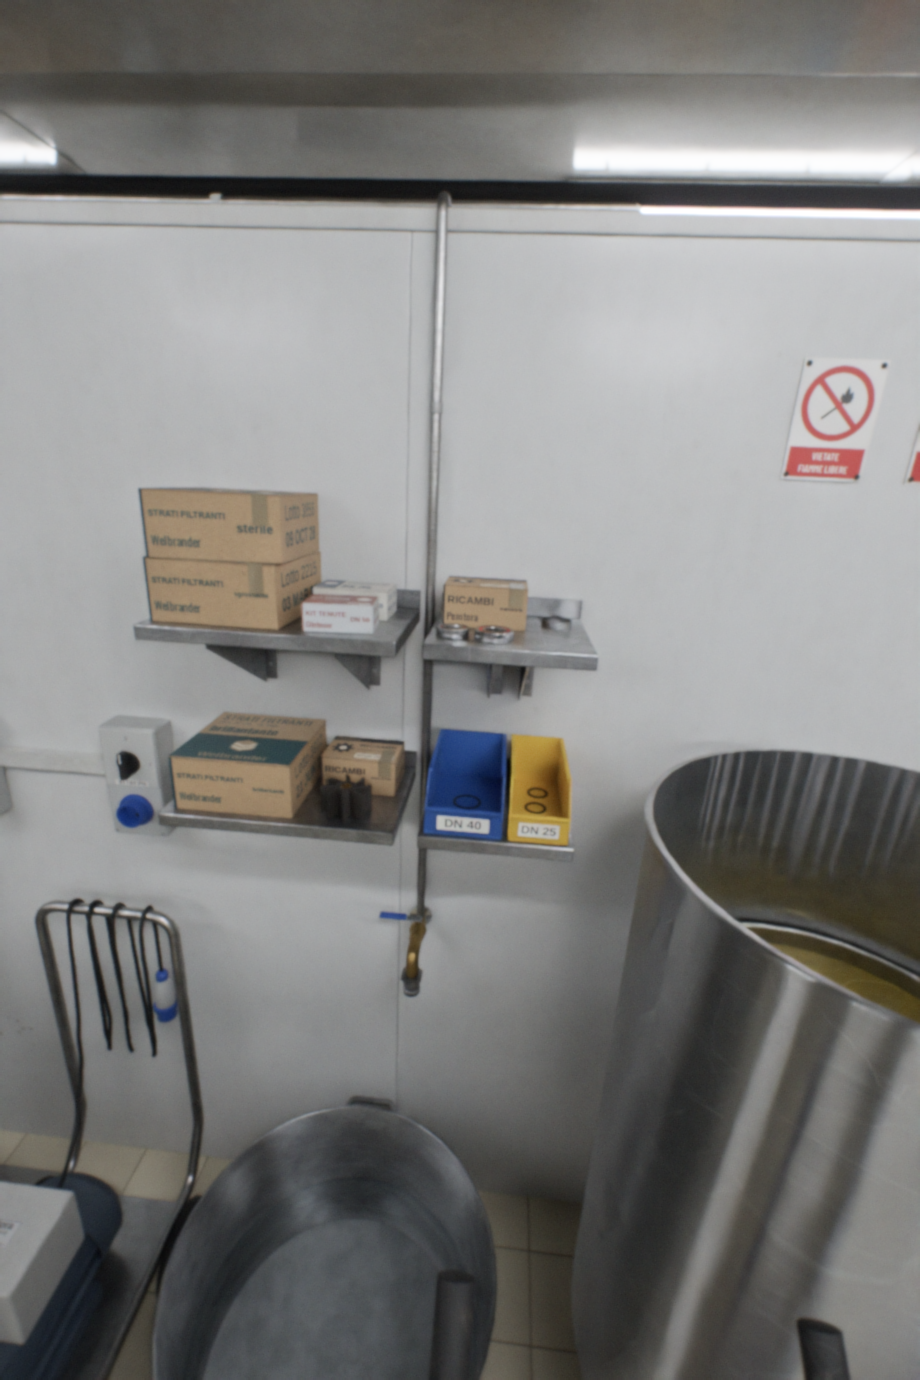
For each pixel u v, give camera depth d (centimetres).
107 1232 126.2
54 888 144.3
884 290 92.6
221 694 124.1
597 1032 144.1
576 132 210.9
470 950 139.6
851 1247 58.6
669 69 177.3
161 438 108.8
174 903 142.6
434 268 96.7
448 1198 138.8
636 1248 82.7
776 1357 66.9
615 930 134.4
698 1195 70.6
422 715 119.8
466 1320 47.2
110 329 103.8
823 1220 59.6
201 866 138.5
